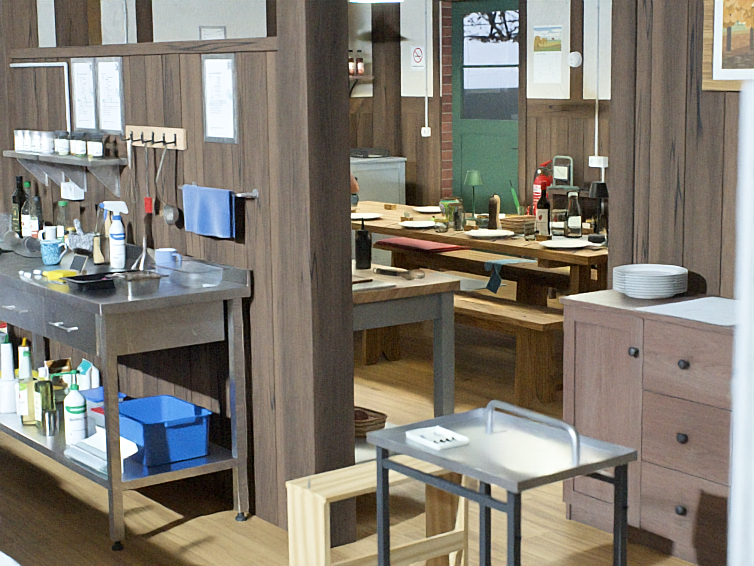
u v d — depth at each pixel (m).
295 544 3.810
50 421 5.459
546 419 3.397
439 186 11.231
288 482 3.790
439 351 5.414
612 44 5.296
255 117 4.937
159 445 5.037
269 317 5.003
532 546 4.870
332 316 4.755
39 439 5.429
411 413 6.752
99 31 10.057
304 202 4.660
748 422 1.180
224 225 5.024
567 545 4.875
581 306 4.928
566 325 5.018
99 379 5.961
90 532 5.080
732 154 4.897
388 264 11.190
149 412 5.403
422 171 11.416
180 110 5.388
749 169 1.150
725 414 4.457
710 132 4.967
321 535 3.695
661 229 5.206
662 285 4.934
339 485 3.756
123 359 6.050
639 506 4.814
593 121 9.763
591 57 9.713
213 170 5.227
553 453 3.425
